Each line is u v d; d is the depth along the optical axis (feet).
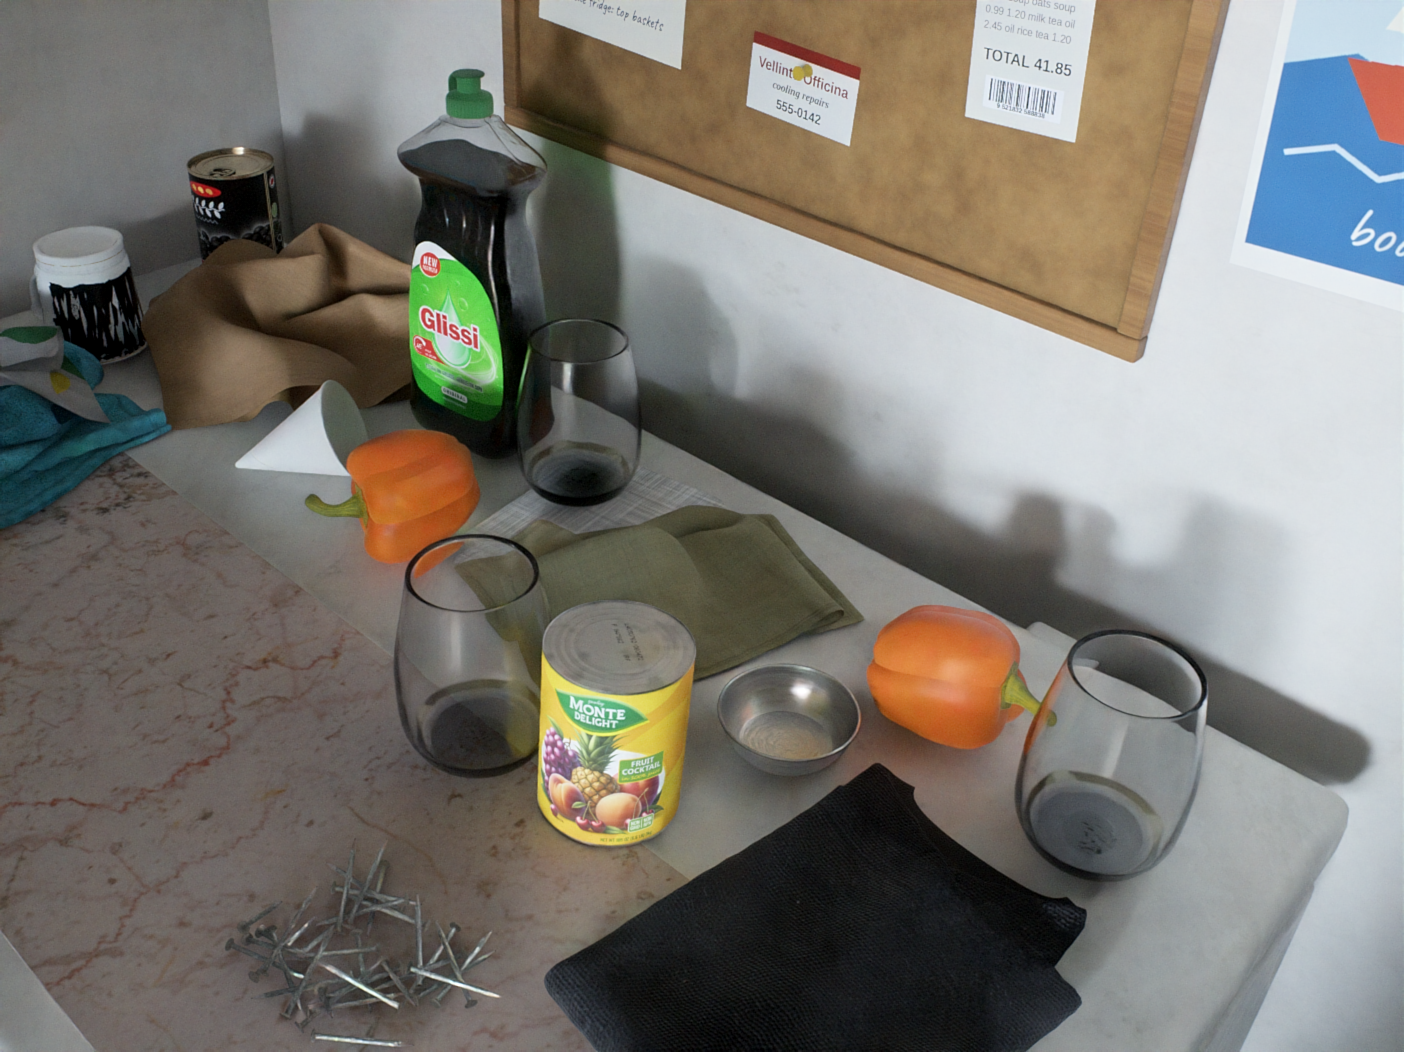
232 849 2.239
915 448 3.187
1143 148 2.489
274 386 3.342
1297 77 2.274
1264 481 2.616
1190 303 2.578
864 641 2.794
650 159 3.338
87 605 2.744
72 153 4.014
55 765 2.372
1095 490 2.891
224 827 2.277
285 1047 1.939
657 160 3.328
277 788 2.358
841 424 3.318
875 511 3.354
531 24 3.462
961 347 2.984
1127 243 2.586
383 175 4.220
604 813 2.243
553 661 2.165
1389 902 2.784
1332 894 2.874
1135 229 2.563
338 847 2.256
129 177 4.182
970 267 2.851
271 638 2.690
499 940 2.118
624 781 2.210
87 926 2.092
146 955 2.055
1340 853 2.821
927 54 2.719
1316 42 2.231
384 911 2.126
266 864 2.217
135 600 2.765
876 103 2.849
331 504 3.105
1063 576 3.039
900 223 2.928
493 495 3.170
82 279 3.472
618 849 2.286
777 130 3.057
